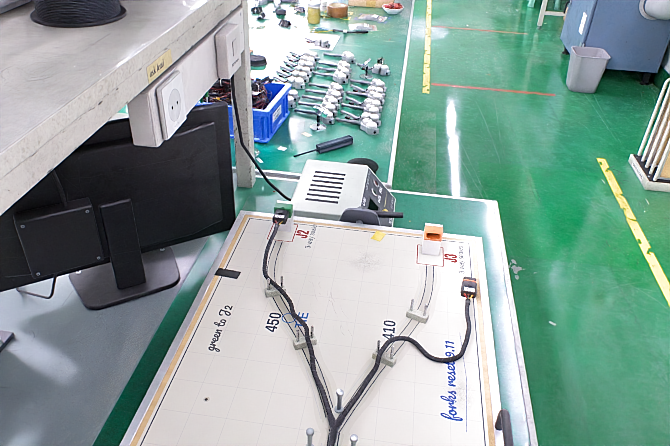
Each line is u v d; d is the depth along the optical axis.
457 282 0.962
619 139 3.714
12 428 0.882
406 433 0.717
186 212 1.124
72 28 0.865
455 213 1.431
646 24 4.299
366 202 1.246
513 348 1.062
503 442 0.712
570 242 2.742
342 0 3.148
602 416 1.921
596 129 3.828
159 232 1.117
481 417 0.741
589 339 2.215
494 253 1.301
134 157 1.012
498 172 3.282
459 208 1.451
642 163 3.327
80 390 0.945
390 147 1.714
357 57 2.375
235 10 1.210
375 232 1.070
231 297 0.909
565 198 3.076
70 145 0.652
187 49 0.962
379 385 0.777
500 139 3.640
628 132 3.810
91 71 0.724
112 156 0.991
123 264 1.104
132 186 1.039
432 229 0.996
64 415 0.905
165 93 0.864
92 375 0.972
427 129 3.718
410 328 0.868
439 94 4.223
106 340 1.038
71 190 0.985
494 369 0.808
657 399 1.989
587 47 4.388
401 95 2.053
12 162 0.556
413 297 0.927
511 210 2.955
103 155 0.982
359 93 2.019
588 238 2.776
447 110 3.986
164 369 0.784
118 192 1.031
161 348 1.026
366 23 2.796
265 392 0.759
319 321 0.873
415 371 0.800
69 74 0.712
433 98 4.155
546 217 2.914
